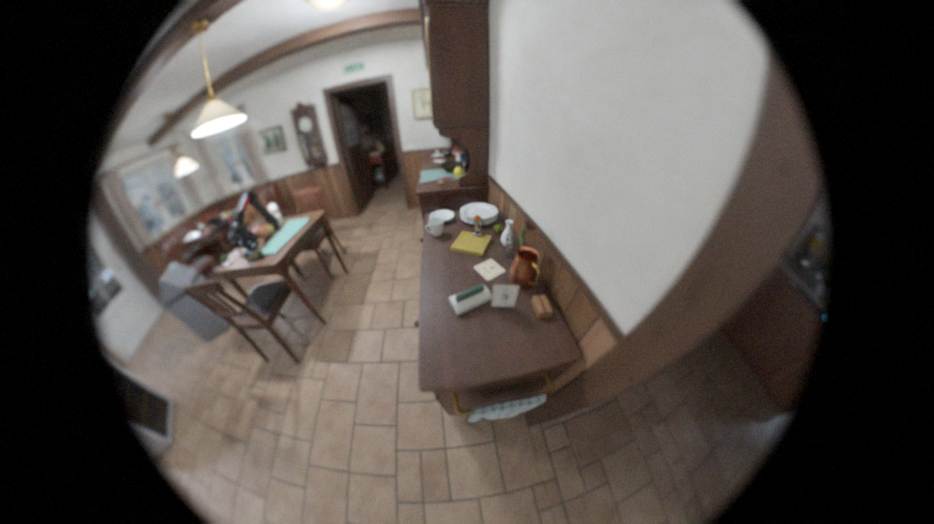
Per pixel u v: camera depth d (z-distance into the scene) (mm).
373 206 3413
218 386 759
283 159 2280
